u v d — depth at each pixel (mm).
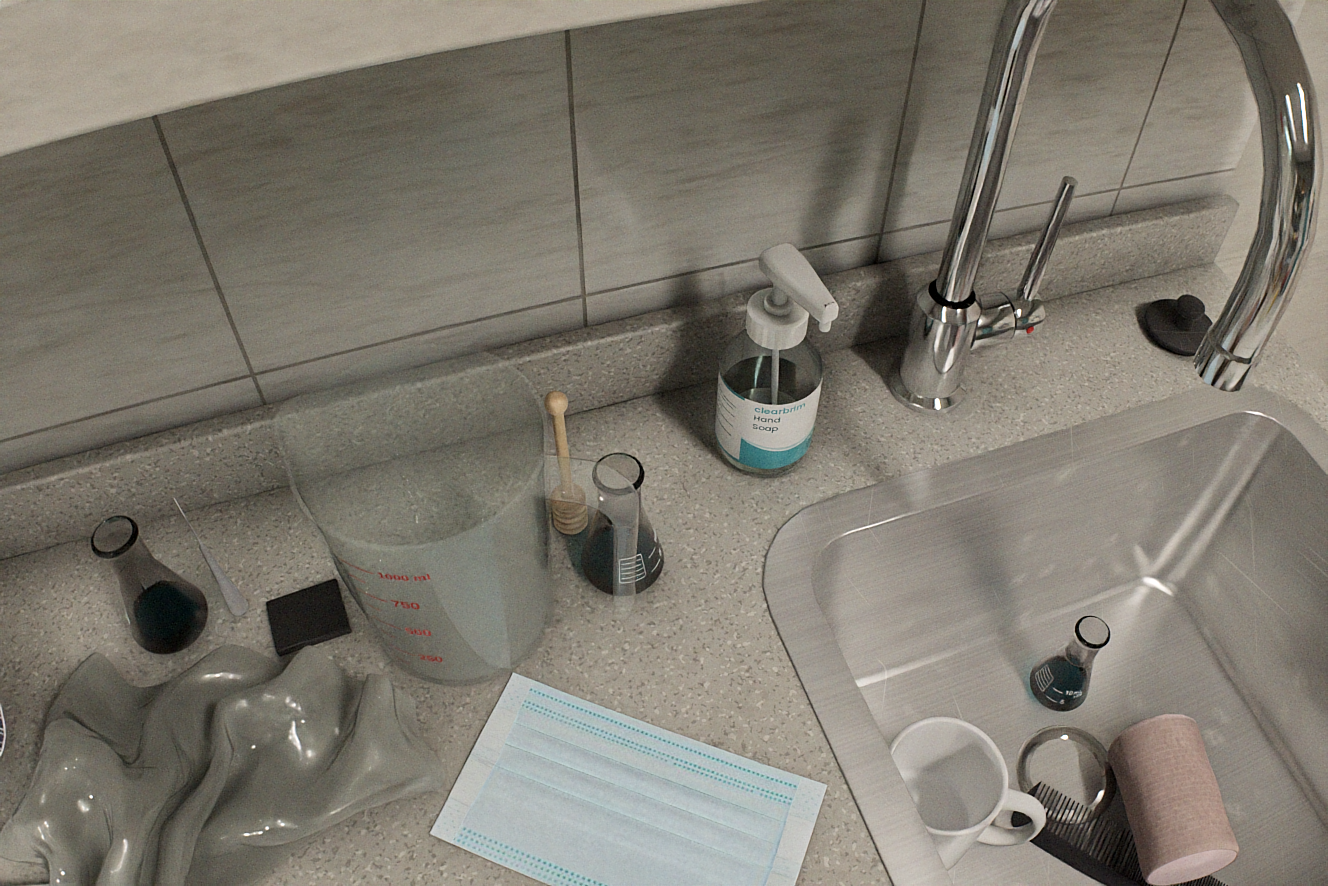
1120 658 766
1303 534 662
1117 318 725
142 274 489
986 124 512
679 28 494
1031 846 671
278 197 487
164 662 533
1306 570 665
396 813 485
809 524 601
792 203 608
